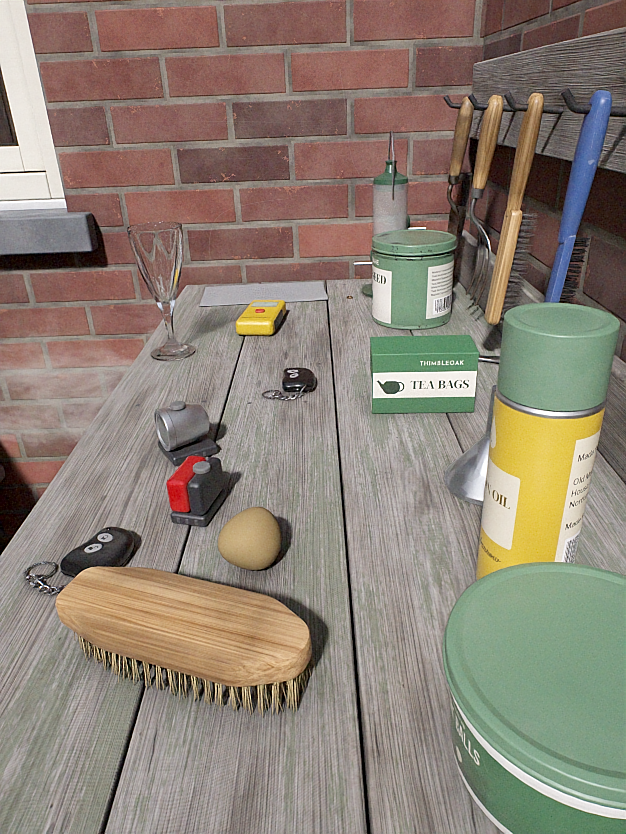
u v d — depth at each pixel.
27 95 1.203
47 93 1.131
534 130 0.703
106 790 0.336
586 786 0.253
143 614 0.392
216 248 1.260
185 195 1.213
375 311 1.018
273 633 0.374
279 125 1.158
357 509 0.559
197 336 0.996
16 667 0.413
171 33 1.090
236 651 0.363
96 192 1.210
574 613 0.334
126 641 0.377
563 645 0.315
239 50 1.103
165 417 0.622
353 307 1.107
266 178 1.200
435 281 0.957
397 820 0.317
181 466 0.550
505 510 0.409
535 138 0.708
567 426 0.367
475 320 1.019
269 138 1.168
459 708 0.303
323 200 1.219
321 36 1.094
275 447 0.665
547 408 0.365
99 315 1.323
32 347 1.355
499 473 0.405
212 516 0.553
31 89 1.181
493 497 0.417
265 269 1.281
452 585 0.468
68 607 0.400
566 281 0.611
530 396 0.367
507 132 0.906
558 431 0.369
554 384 0.357
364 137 1.168
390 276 0.962
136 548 0.520
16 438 1.458
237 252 1.264
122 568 0.432
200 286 1.272
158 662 0.375
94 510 0.572
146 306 1.315
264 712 0.376
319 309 1.102
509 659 0.309
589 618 0.331
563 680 0.296
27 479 1.510
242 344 0.966
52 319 1.326
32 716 0.379
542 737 0.272
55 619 0.451
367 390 0.788
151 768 0.346
